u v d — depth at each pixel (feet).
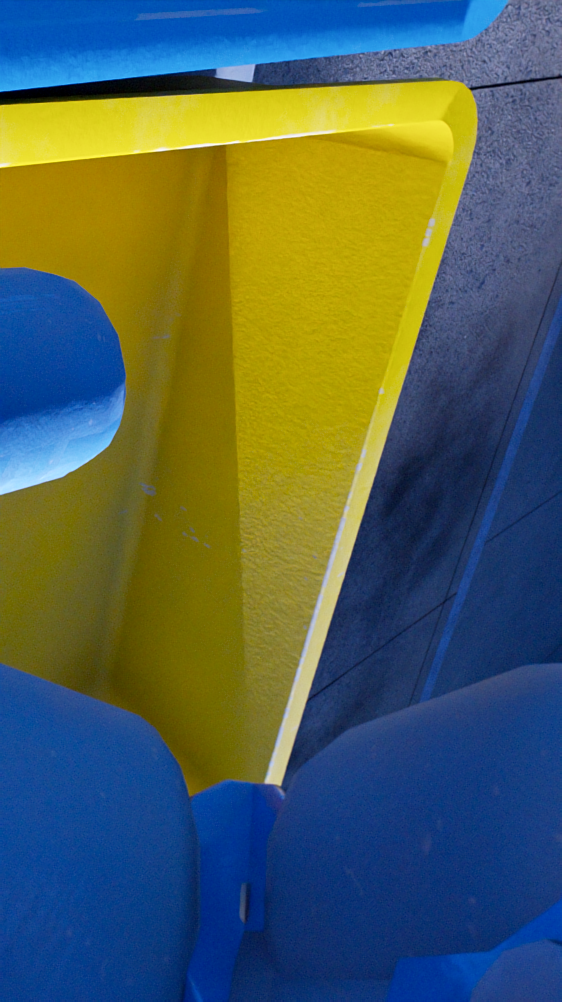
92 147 0.557
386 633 9.292
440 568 9.552
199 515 1.139
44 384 0.248
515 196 7.323
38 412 0.247
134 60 0.552
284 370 1.007
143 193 1.002
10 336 0.245
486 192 6.990
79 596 1.219
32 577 1.140
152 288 1.072
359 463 0.959
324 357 0.967
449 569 9.737
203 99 0.602
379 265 0.902
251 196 1.000
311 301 0.967
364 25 0.678
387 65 5.560
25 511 1.083
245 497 1.079
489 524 9.933
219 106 0.614
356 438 0.955
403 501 8.272
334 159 0.919
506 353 8.447
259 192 0.991
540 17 6.483
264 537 1.069
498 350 8.304
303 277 0.969
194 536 1.151
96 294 1.017
